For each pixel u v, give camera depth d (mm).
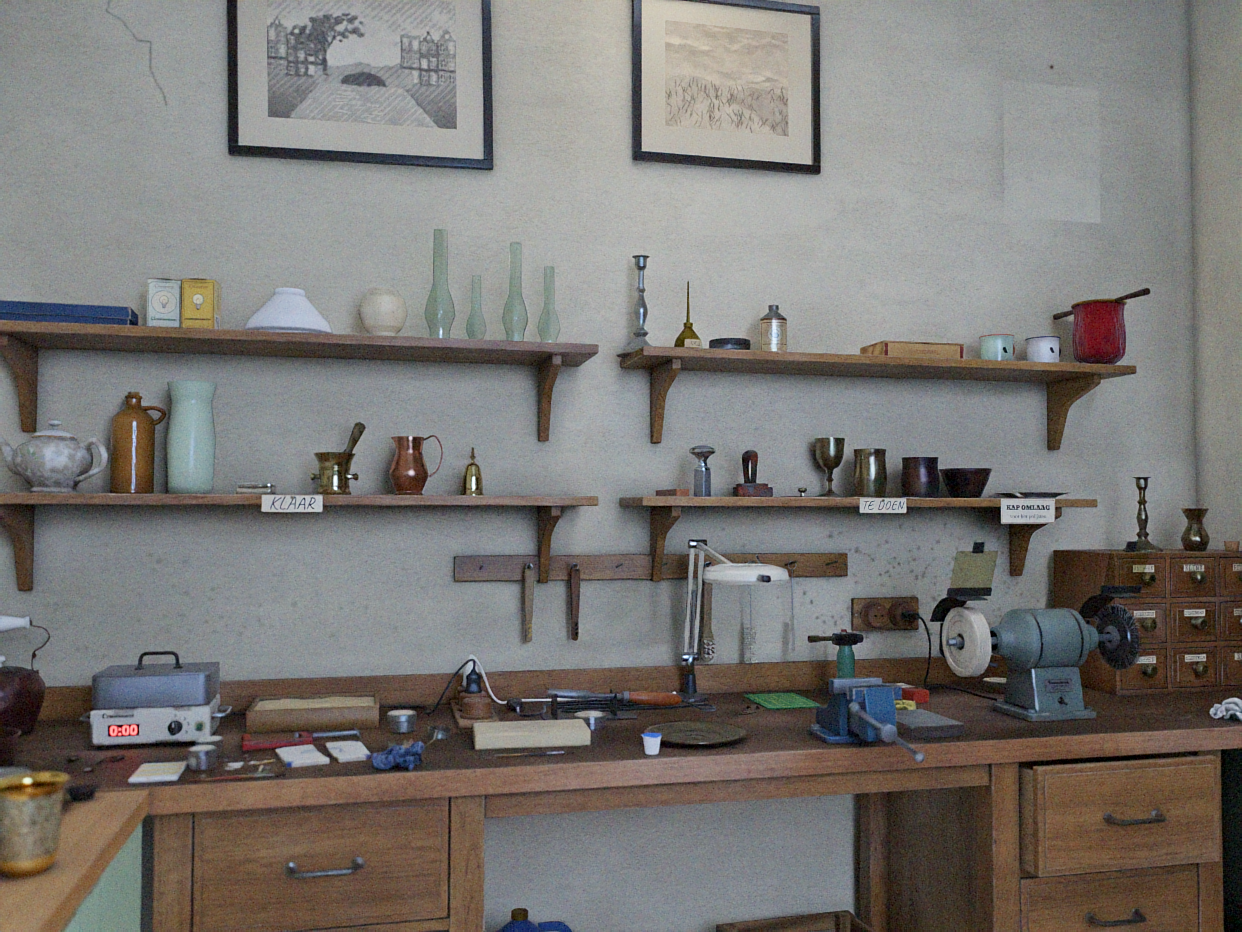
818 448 2627
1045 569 2851
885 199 2776
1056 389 2826
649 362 2483
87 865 1326
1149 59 2986
